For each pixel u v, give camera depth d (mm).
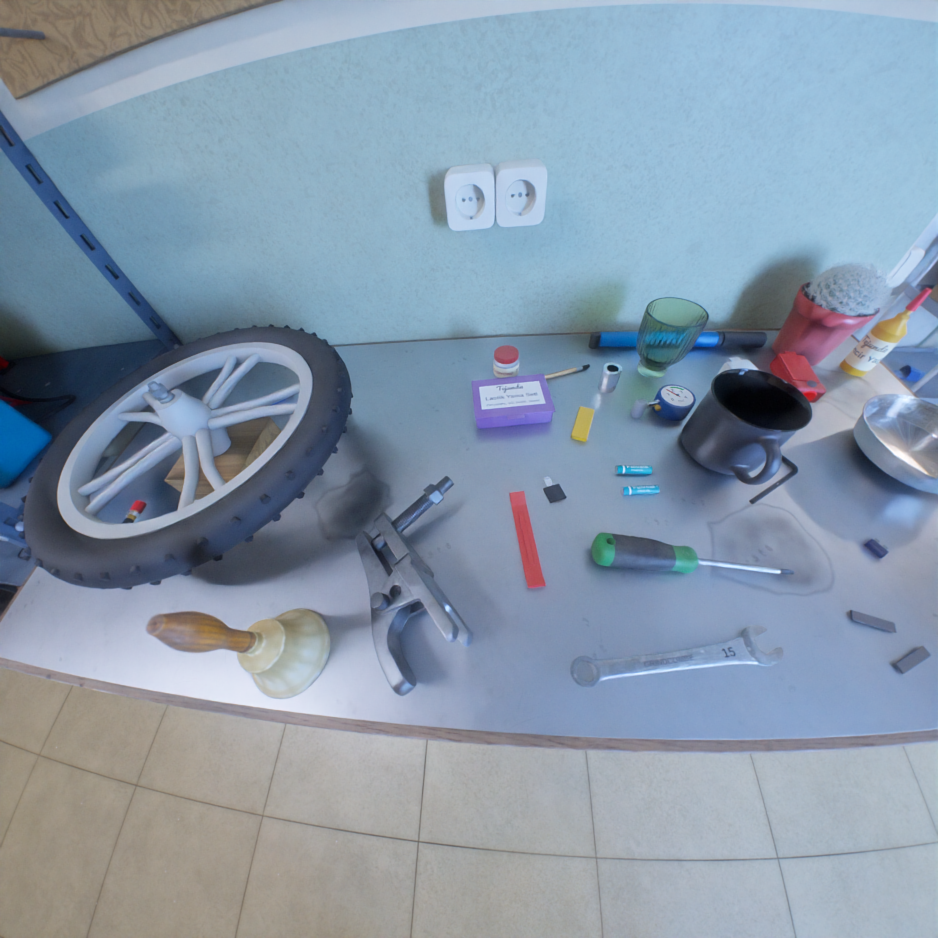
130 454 503
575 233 459
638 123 355
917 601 277
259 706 284
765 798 783
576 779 859
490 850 788
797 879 679
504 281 523
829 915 627
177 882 770
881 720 231
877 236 417
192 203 441
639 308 545
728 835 751
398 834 821
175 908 735
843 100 311
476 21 297
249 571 364
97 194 426
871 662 256
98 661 315
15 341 647
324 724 273
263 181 421
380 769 910
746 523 344
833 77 297
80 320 605
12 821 840
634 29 293
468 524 375
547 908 711
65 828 838
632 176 399
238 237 481
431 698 278
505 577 335
